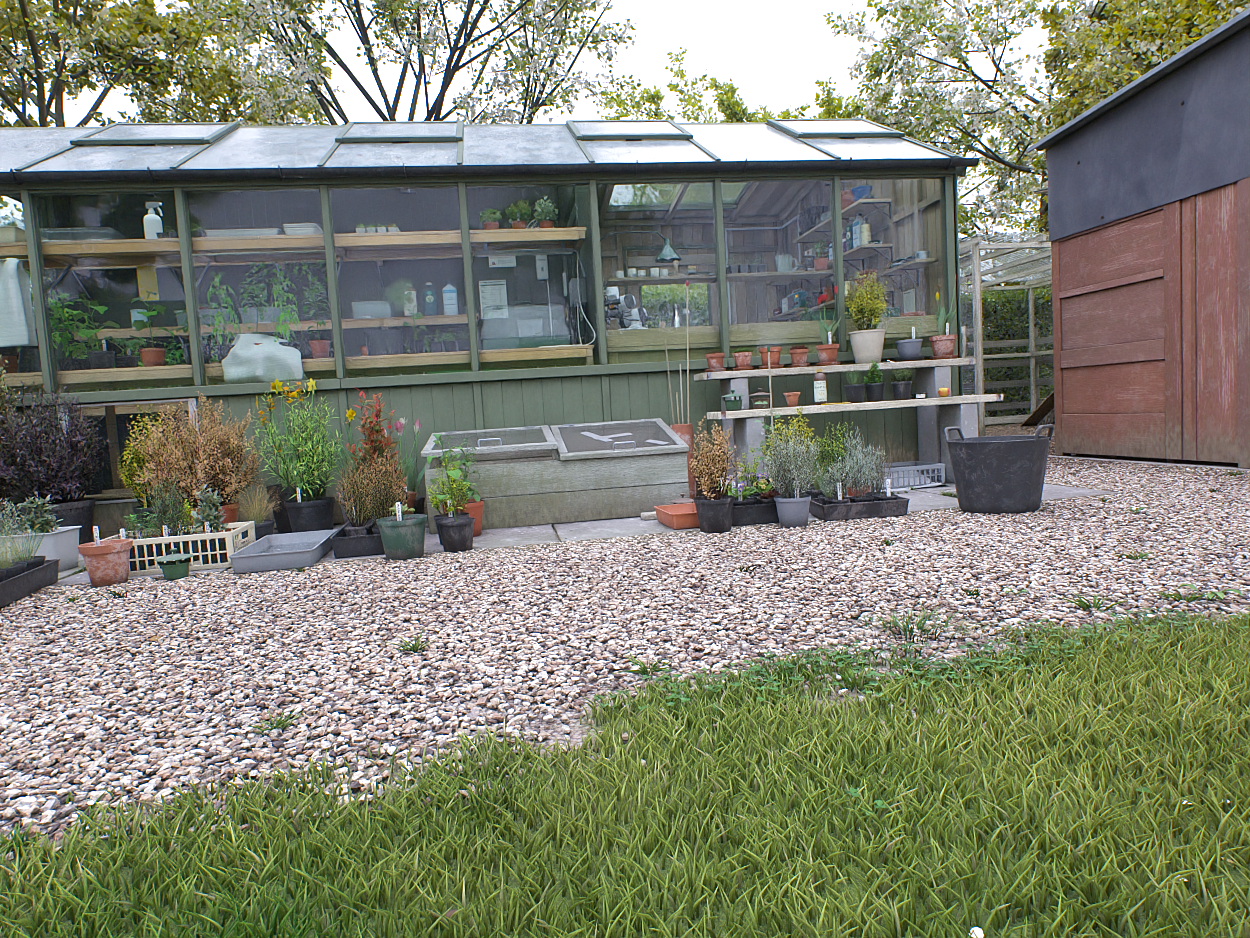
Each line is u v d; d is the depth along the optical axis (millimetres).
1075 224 5222
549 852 915
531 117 9003
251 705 1486
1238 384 4155
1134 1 8050
